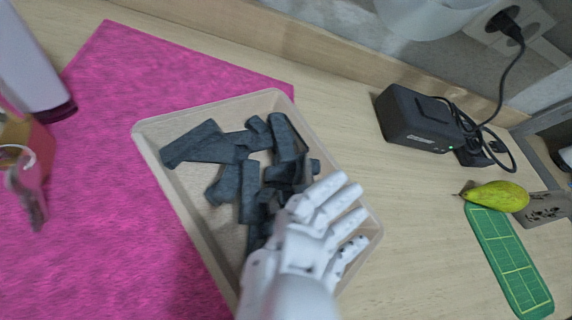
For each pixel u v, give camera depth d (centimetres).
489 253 33.2
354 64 37.9
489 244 34.3
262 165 23.7
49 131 17.2
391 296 23.3
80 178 16.6
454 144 37.2
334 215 15.0
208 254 16.0
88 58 21.3
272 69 32.9
